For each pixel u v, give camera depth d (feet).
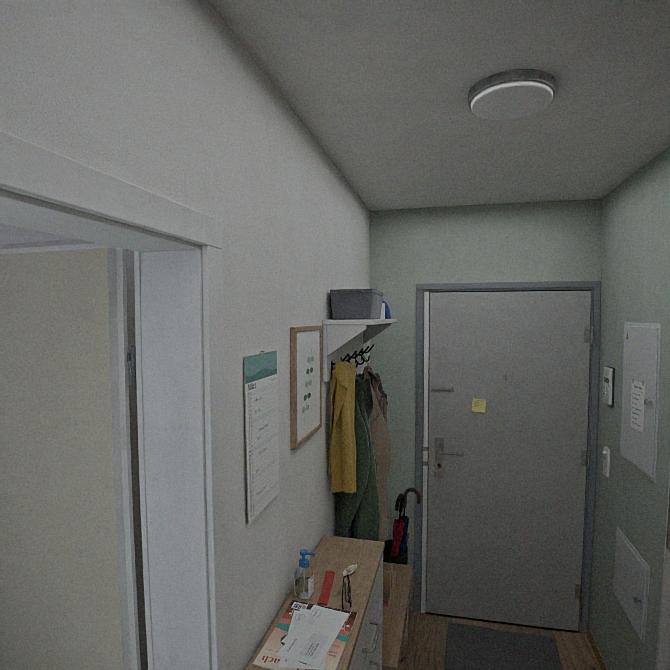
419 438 9.120
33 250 3.342
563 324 8.358
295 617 4.166
